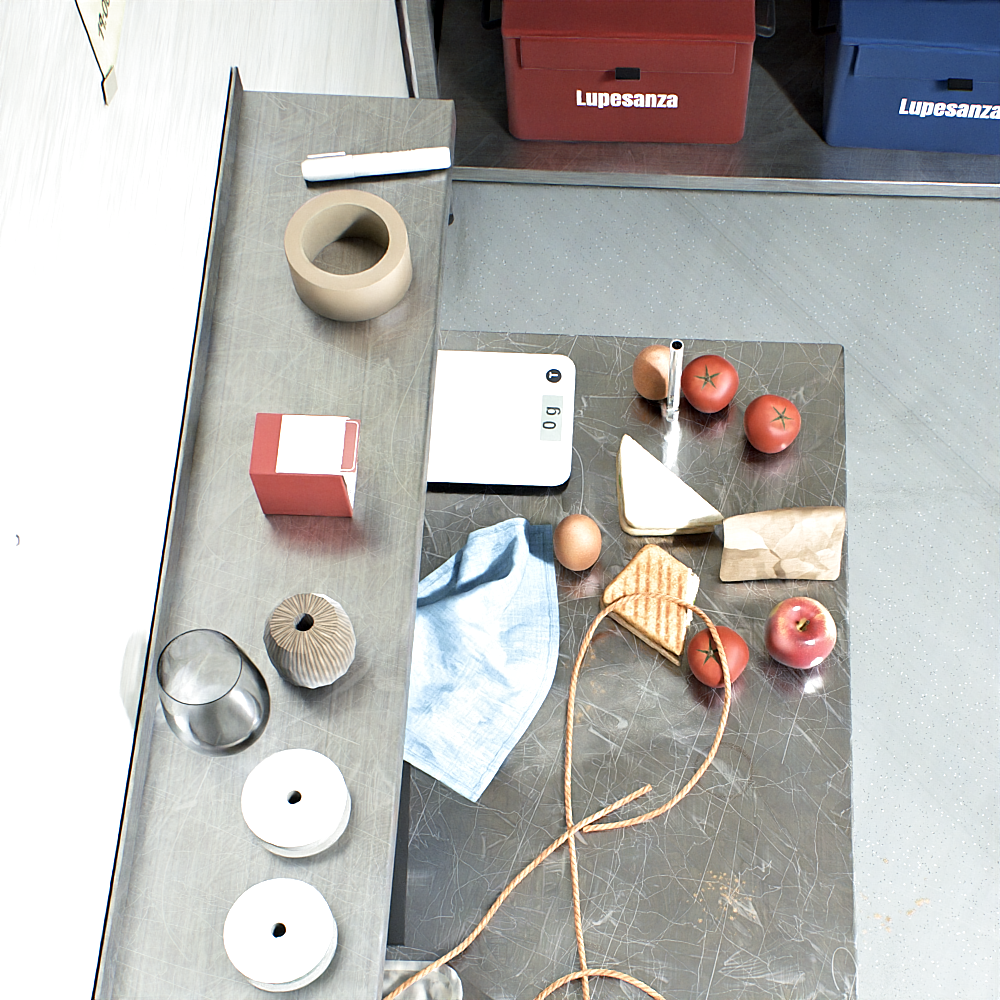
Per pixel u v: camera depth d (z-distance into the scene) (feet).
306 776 4.718
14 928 3.897
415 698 6.363
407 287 5.430
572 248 10.699
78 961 4.360
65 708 4.180
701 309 10.545
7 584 3.738
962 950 9.029
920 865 9.202
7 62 3.707
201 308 5.286
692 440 6.850
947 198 10.898
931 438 10.223
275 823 4.664
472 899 6.106
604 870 6.156
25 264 3.831
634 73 9.736
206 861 4.714
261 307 5.409
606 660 6.473
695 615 6.552
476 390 6.850
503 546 6.595
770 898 6.129
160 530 4.954
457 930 6.062
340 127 5.684
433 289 5.449
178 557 5.063
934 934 9.059
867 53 9.643
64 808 4.202
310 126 5.683
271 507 5.089
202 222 5.334
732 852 6.191
